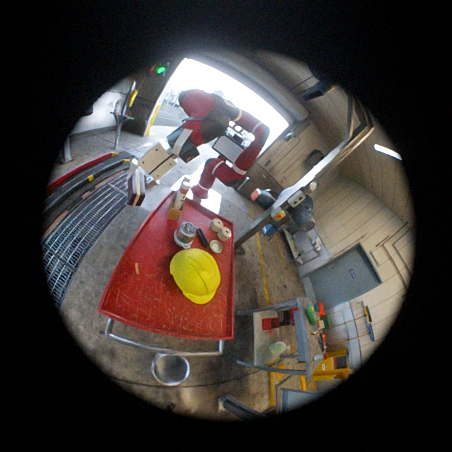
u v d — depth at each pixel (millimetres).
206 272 427
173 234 614
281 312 1785
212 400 406
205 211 916
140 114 1812
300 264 3322
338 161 764
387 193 1089
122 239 947
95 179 899
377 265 1300
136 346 206
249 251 2274
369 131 376
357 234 2030
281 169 3311
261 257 2423
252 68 941
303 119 1768
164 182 1871
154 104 1648
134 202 266
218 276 466
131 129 2096
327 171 879
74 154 643
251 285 1764
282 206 1316
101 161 1052
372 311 979
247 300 1534
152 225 554
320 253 2910
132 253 411
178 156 253
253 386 660
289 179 3535
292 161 3053
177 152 232
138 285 360
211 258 481
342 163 2377
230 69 1105
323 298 2326
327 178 3229
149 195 1497
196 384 501
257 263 2209
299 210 1364
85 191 746
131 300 309
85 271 526
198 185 931
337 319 1618
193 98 170
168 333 303
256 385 680
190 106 185
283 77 1011
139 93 1154
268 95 1624
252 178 3646
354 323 1209
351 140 573
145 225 518
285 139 2427
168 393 321
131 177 256
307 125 1900
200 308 468
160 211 637
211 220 898
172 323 355
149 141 2402
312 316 682
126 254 379
